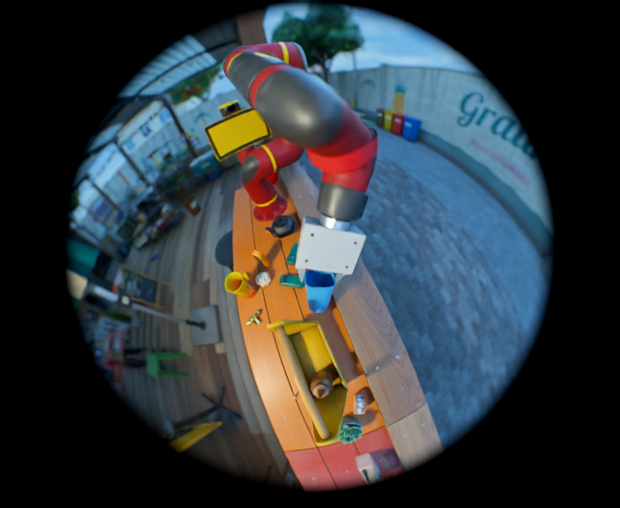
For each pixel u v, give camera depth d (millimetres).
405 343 1066
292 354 217
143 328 1335
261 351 453
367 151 179
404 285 1387
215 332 1276
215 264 1858
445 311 1116
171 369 1024
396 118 3405
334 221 253
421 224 1765
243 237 760
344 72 4277
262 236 743
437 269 1391
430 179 2328
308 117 105
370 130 177
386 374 319
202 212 2634
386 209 1985
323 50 2634
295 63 208
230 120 385
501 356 541
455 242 1518
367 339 397
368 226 1859
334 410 205
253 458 467
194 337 1239
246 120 421
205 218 2489
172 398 779
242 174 533
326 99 96
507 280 971
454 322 1017
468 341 842
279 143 508
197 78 2887
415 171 2507
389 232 1769
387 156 2918
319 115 103
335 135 125
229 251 997
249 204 909
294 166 1006
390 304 1313
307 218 286
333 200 231
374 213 1967
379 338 391
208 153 2886
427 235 1658
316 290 296
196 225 2433
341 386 338
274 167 547
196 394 882
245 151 510
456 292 1183
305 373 392
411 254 1560
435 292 1260
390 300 1334
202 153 3022
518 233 1245
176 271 1896
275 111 112
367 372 336
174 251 2166
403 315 1222
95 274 1351
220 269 1802
